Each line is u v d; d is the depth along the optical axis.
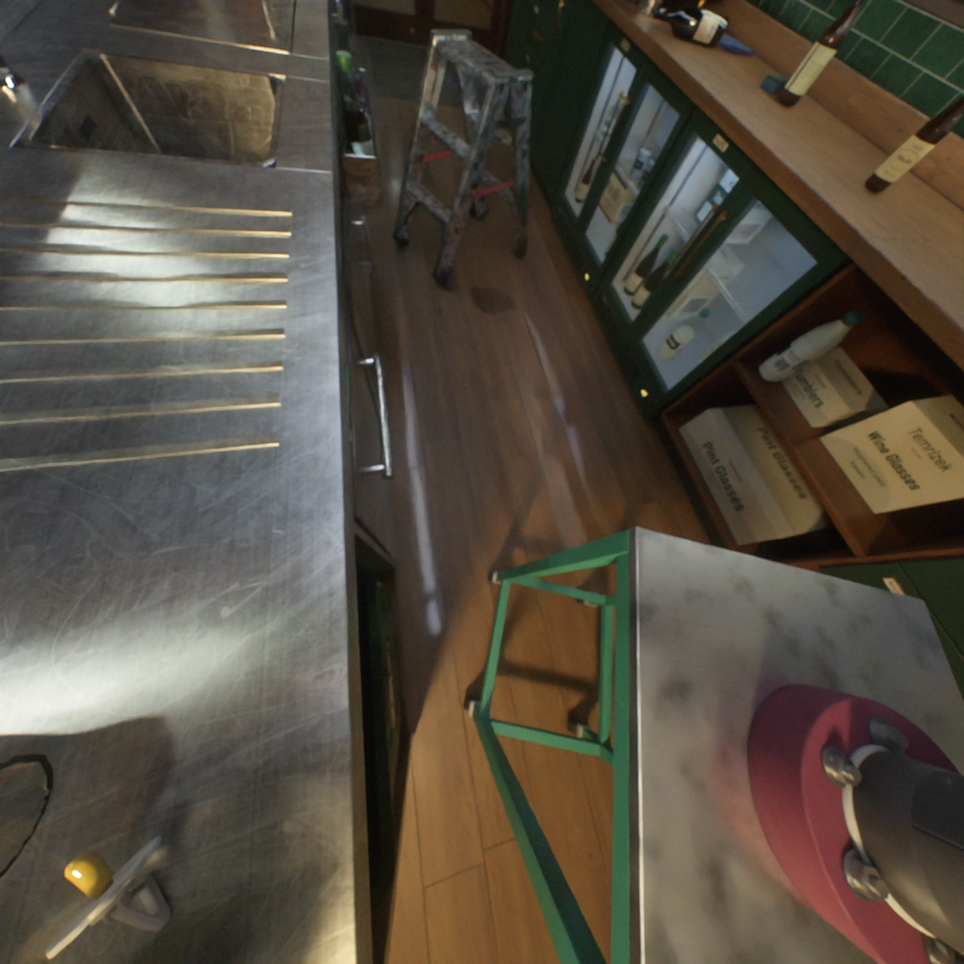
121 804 0.197
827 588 0.354
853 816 0.226
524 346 1.662
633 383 1.603
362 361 0.648
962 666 0.702
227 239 0.415
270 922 0.186
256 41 0.669
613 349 1.720
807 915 0.236
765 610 0.332
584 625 1.127
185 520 0.268
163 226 0.403
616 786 0.280
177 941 0.178
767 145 0.902
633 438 1.517
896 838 0.205
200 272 0.384
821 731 0.249
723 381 1.253
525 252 1.955
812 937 0.231
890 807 0.213
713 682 0.294
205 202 0.438
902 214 0.838
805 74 1.038
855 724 0.255
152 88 0.604
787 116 1.055
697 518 1.386
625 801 0.265
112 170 0.436
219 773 0.209
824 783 0.235
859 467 0.934
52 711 0.209
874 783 0.226
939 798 0.201
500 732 0.797
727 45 1.315
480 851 0.847
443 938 0.774
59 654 0.221
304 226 0.449
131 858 0.187
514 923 0.802
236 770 0.211
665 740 0.269
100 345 0.324
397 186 2.101
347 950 0.186
